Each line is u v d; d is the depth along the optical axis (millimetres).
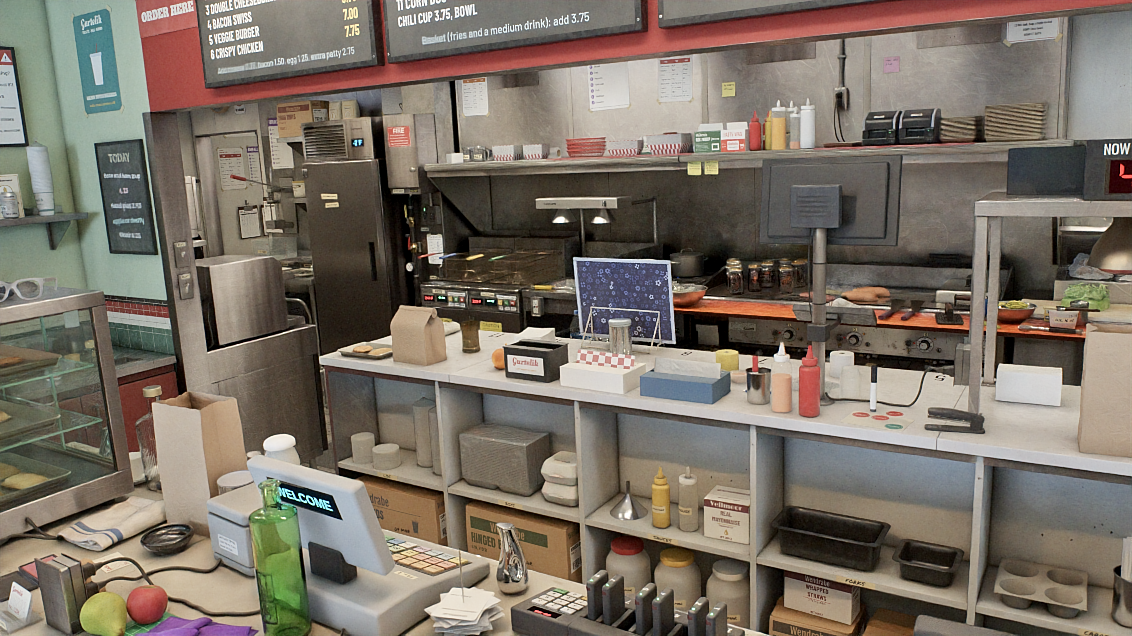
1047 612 2172
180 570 1740
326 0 2968
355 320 5994
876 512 2579
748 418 2458
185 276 3914
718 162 4470
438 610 1444
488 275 5565
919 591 2310
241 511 1676
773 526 2528
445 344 3268
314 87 3141
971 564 2211
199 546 1847
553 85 5331
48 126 4085
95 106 3947
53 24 4020
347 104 6497
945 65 4114
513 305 5150
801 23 2156
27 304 1884
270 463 1512
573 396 2781
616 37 2442
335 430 3505
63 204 4172
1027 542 2359
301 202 6830
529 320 5170
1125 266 2169
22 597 1568
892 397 2541
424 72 2847
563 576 2992
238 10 3224
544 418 3206
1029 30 3893
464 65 2752
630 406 2669
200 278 4121
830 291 4506
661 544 3027
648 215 5474
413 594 1480
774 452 2632
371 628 1425
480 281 5507
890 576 2398
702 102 4820
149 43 3635
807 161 2510
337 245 5950
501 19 2591
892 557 2374
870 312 2542
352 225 5831
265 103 7245
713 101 4787
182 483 1900
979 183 4398
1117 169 2027
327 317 6148
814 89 4474
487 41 2633
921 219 4584
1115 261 2182
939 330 3623
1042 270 4313
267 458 1531
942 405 2443
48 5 4014
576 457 3027
